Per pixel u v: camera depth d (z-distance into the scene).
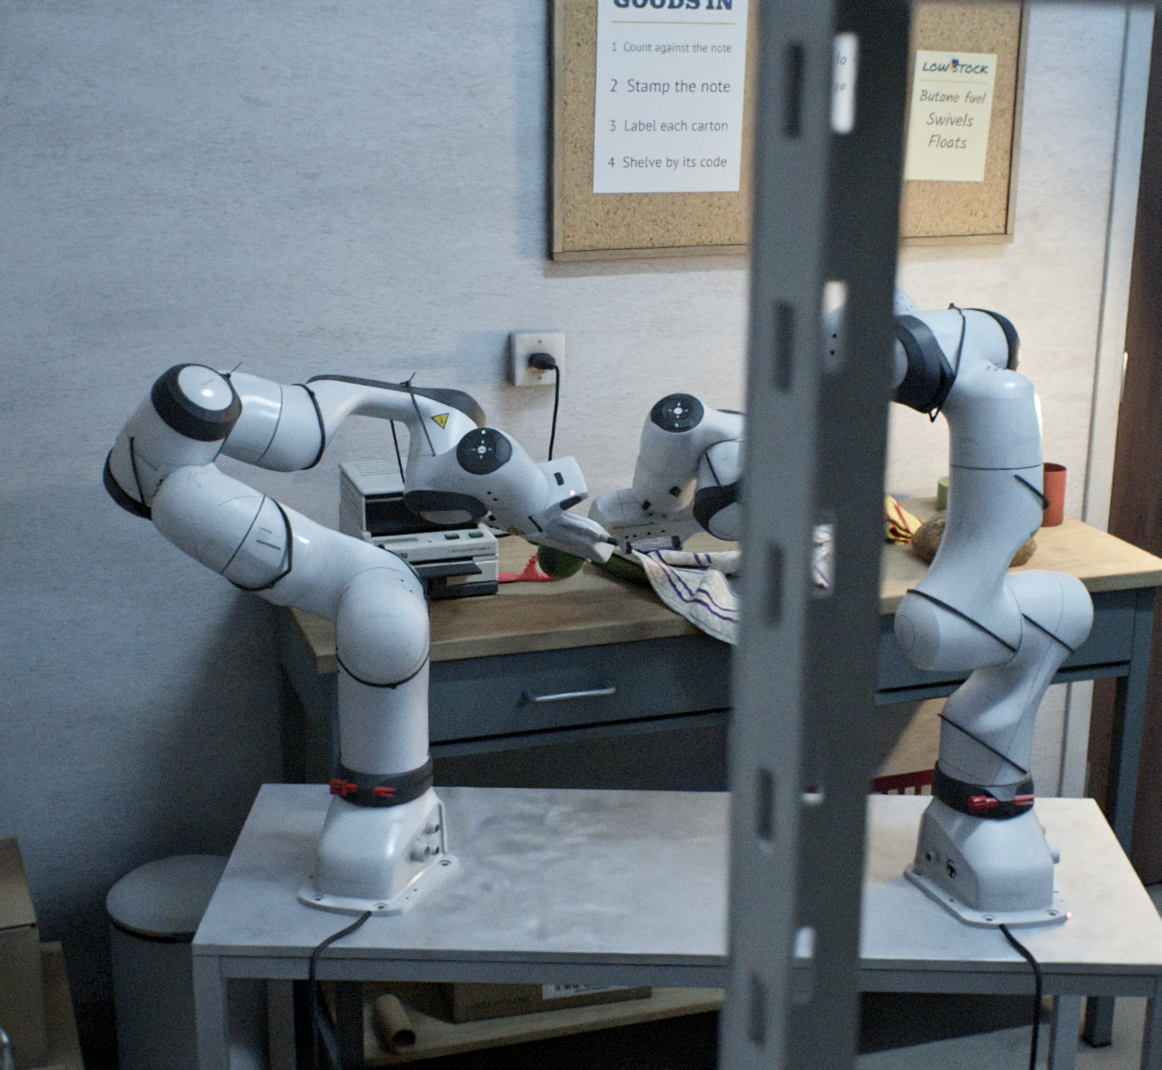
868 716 0.428
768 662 0.398
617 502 2.699
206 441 2.237
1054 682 2.995
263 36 2.818
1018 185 3.272
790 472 0.379
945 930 2.241
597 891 2.331
